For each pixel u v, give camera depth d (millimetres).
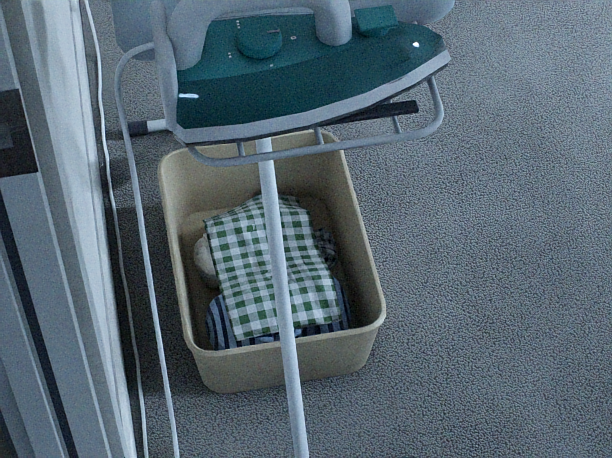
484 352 2092
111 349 1962
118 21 1298
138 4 1308
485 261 2201
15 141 1051
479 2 2583
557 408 2029
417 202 2277
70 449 1458
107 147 2355
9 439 1482
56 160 1134
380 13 1210
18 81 1037
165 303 2151
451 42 2515
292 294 2001
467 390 2050
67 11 2286
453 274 2185
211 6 1141
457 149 2351
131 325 2118
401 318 2132
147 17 1297
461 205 2273
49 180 1147
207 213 2257
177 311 2141
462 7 2574
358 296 2105
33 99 1065
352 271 2131
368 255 2023
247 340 1997
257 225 2123
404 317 2133
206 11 1143
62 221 1195
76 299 1294
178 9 1153
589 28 2539
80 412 1400
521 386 2054
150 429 2009
